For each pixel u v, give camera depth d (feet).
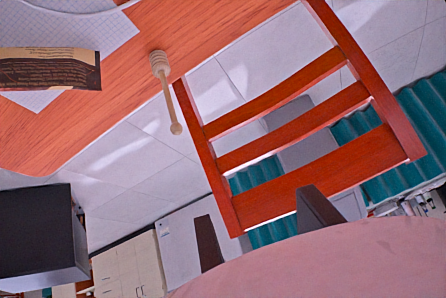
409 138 1.348
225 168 1.861
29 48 0.687
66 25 0.700
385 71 5.302
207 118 5.143
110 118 1.110
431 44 4.772
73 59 0.712
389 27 4.132
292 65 4.465
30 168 1.232
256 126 5.908
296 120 1.726
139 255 9.465
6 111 0.889
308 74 1.683
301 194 0.195
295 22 3.651
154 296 8.696
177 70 0.988
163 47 0.879
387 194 5.655
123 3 0.701
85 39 0.761
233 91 4.660
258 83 4.653
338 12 3.643
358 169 1.501
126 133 4.844
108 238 9.984
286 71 4.564
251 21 0.879
